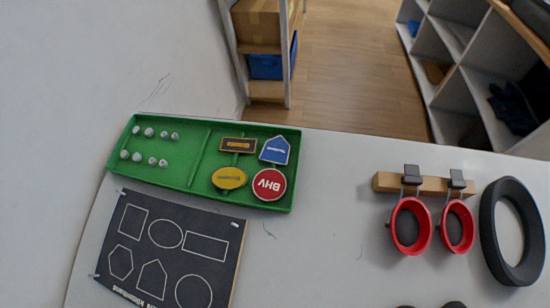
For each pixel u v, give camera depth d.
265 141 0.403
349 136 0.403
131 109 0.505
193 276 0.274
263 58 1.329
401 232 0.290
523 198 0.269
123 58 0.441
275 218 0.332
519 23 0.452
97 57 0.361
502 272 0.210
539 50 0.384
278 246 0.308
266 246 0.309
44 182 0.263
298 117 1.426
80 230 0.346
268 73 1.442
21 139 0.214
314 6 2.324
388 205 0.328
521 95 0.740
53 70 0.261
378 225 0.312
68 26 0.267
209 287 0.266
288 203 0.340
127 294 0.252
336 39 1.903
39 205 0.249
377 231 0.308
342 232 0.313
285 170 0.370
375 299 0.253
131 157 0.402
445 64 1.520
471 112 1.208
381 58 1.733
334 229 0.316
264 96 1.409
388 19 2.144
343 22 2.087
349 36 1.929
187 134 0.424
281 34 0.951
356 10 2.257
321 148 0.393
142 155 0.403
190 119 0.419
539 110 0.697
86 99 0.355
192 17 0.707
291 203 0.319
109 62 0.400
